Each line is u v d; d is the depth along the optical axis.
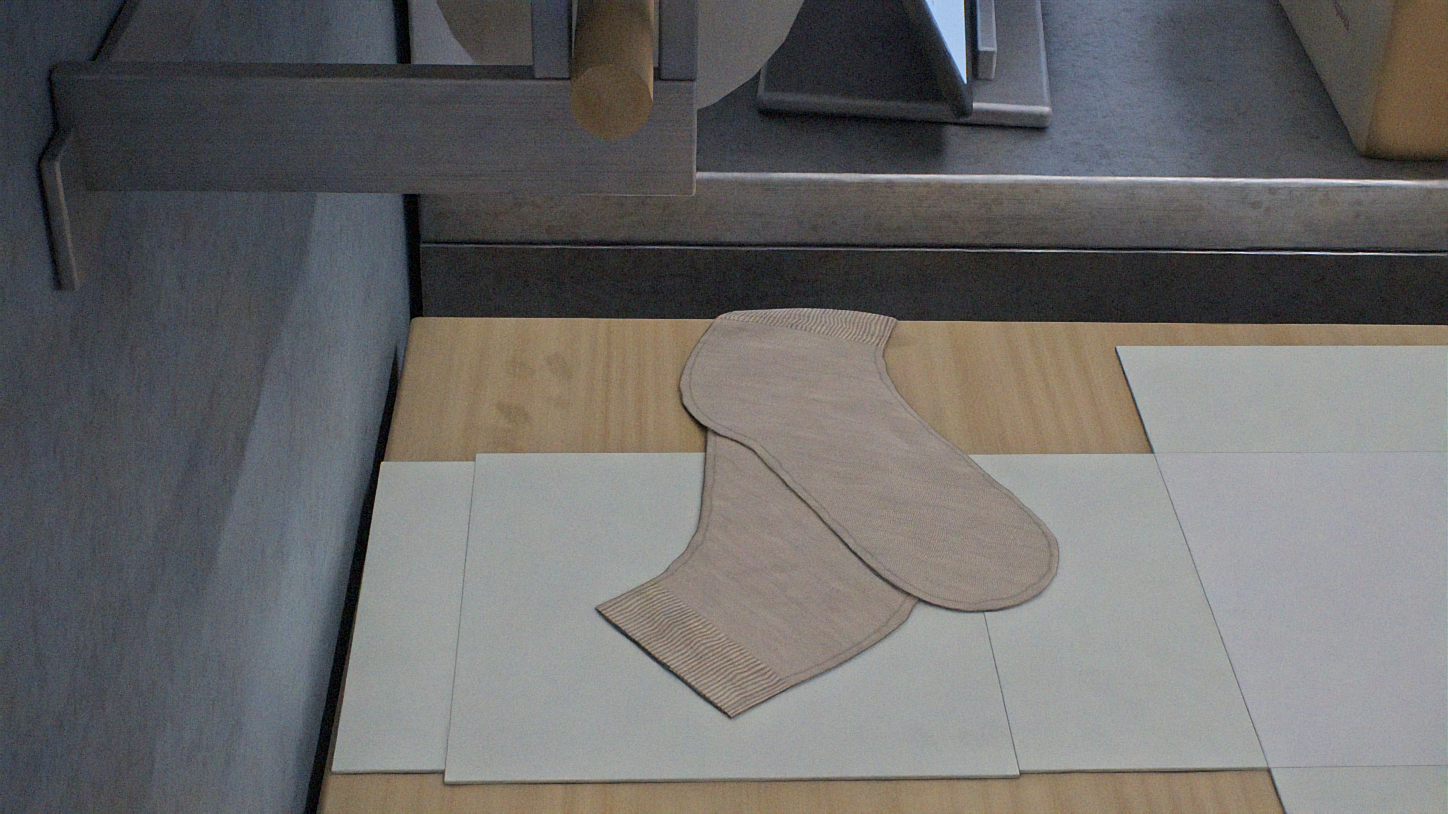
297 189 0.451
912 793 0.760
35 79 0.430
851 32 1.165
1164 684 0.809
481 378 0.981
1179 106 1.125
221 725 0.620
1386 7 1.039
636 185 0.453
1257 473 0.928
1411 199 1.063
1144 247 1.075
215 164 0.448
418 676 0.803
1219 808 0.757
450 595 0.845
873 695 0.800
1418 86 1.055
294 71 0.440
